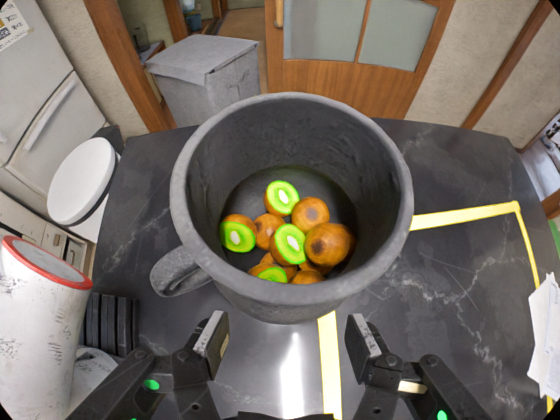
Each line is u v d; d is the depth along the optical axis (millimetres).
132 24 1230
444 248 339
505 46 614
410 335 276
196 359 71
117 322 257
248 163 246
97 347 227
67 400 93
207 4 2430
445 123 1353
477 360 231
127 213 379
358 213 234
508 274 298
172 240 356
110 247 347
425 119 1342
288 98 183
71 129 712
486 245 334
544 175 1406
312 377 258
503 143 484
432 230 356
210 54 930
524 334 226
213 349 86
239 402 239
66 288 121
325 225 256
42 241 690
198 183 171
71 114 693
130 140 471
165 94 1190
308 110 193
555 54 453
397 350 267
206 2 2393
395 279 320
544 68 586
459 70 903
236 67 982
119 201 392
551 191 1297
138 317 293
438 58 871
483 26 573
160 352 270
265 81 1808
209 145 176
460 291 299
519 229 344
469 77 926
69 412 90
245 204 350
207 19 2670
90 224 545
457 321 275
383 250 120
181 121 1381
